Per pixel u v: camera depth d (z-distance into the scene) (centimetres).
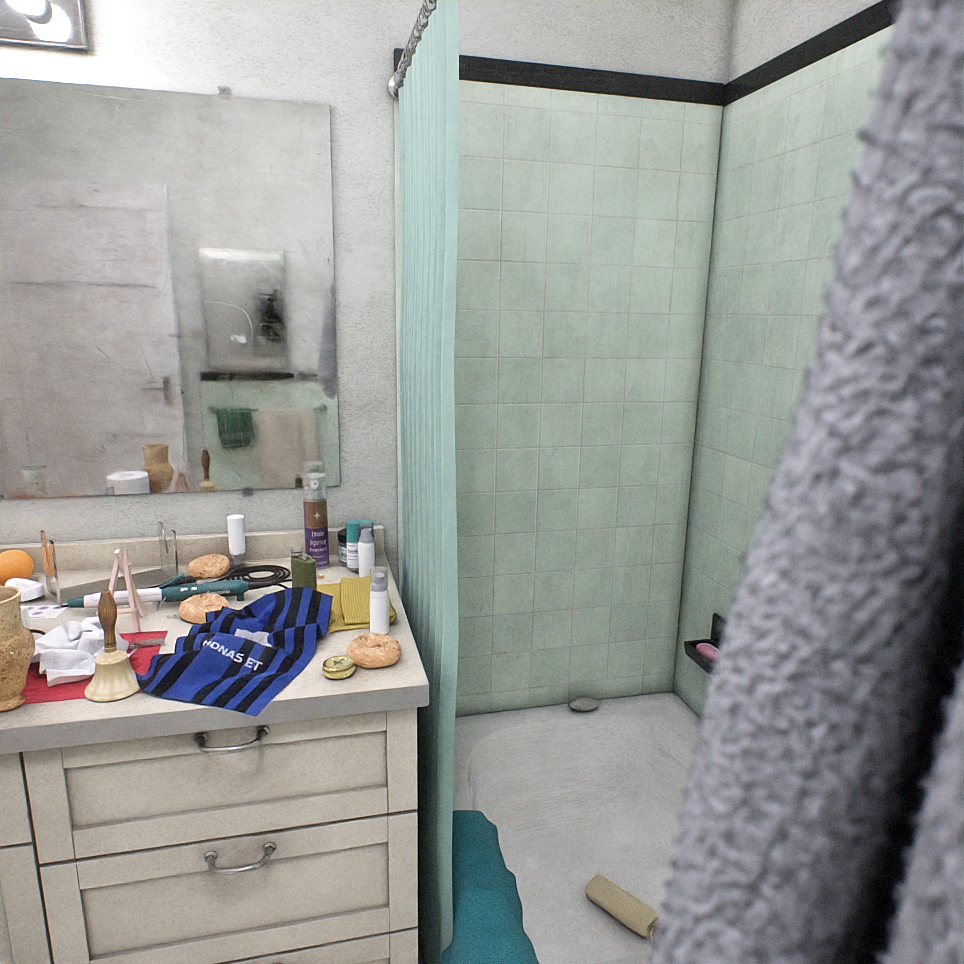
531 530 183.0
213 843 112.6
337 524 171.2
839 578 12.4
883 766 12.8
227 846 113.3
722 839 13.7
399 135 154.2
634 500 188.2
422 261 125.1
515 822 185.1
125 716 102.2
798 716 12.8
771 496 14.2
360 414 166.6
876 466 12.2
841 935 13.2
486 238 163.6
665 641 200.7
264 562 165.9
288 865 117.6
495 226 163.5
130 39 139.3
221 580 153.2
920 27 12.3
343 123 151.8
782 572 13.3
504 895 129.8
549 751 189.1
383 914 123.4
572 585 189.5
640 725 191.2
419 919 159.3
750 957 13.2
